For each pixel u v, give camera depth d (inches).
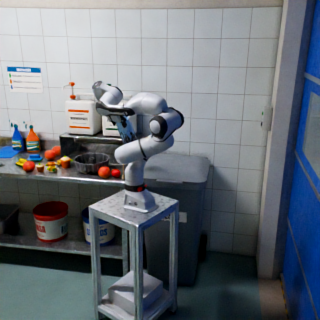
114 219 80.08
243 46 102.96
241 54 103.72
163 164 102.27
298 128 95.79
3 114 124.99
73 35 111.65
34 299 102.85
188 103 111.08
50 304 100.88
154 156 109.87
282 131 96.80
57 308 99.41
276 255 108.55
